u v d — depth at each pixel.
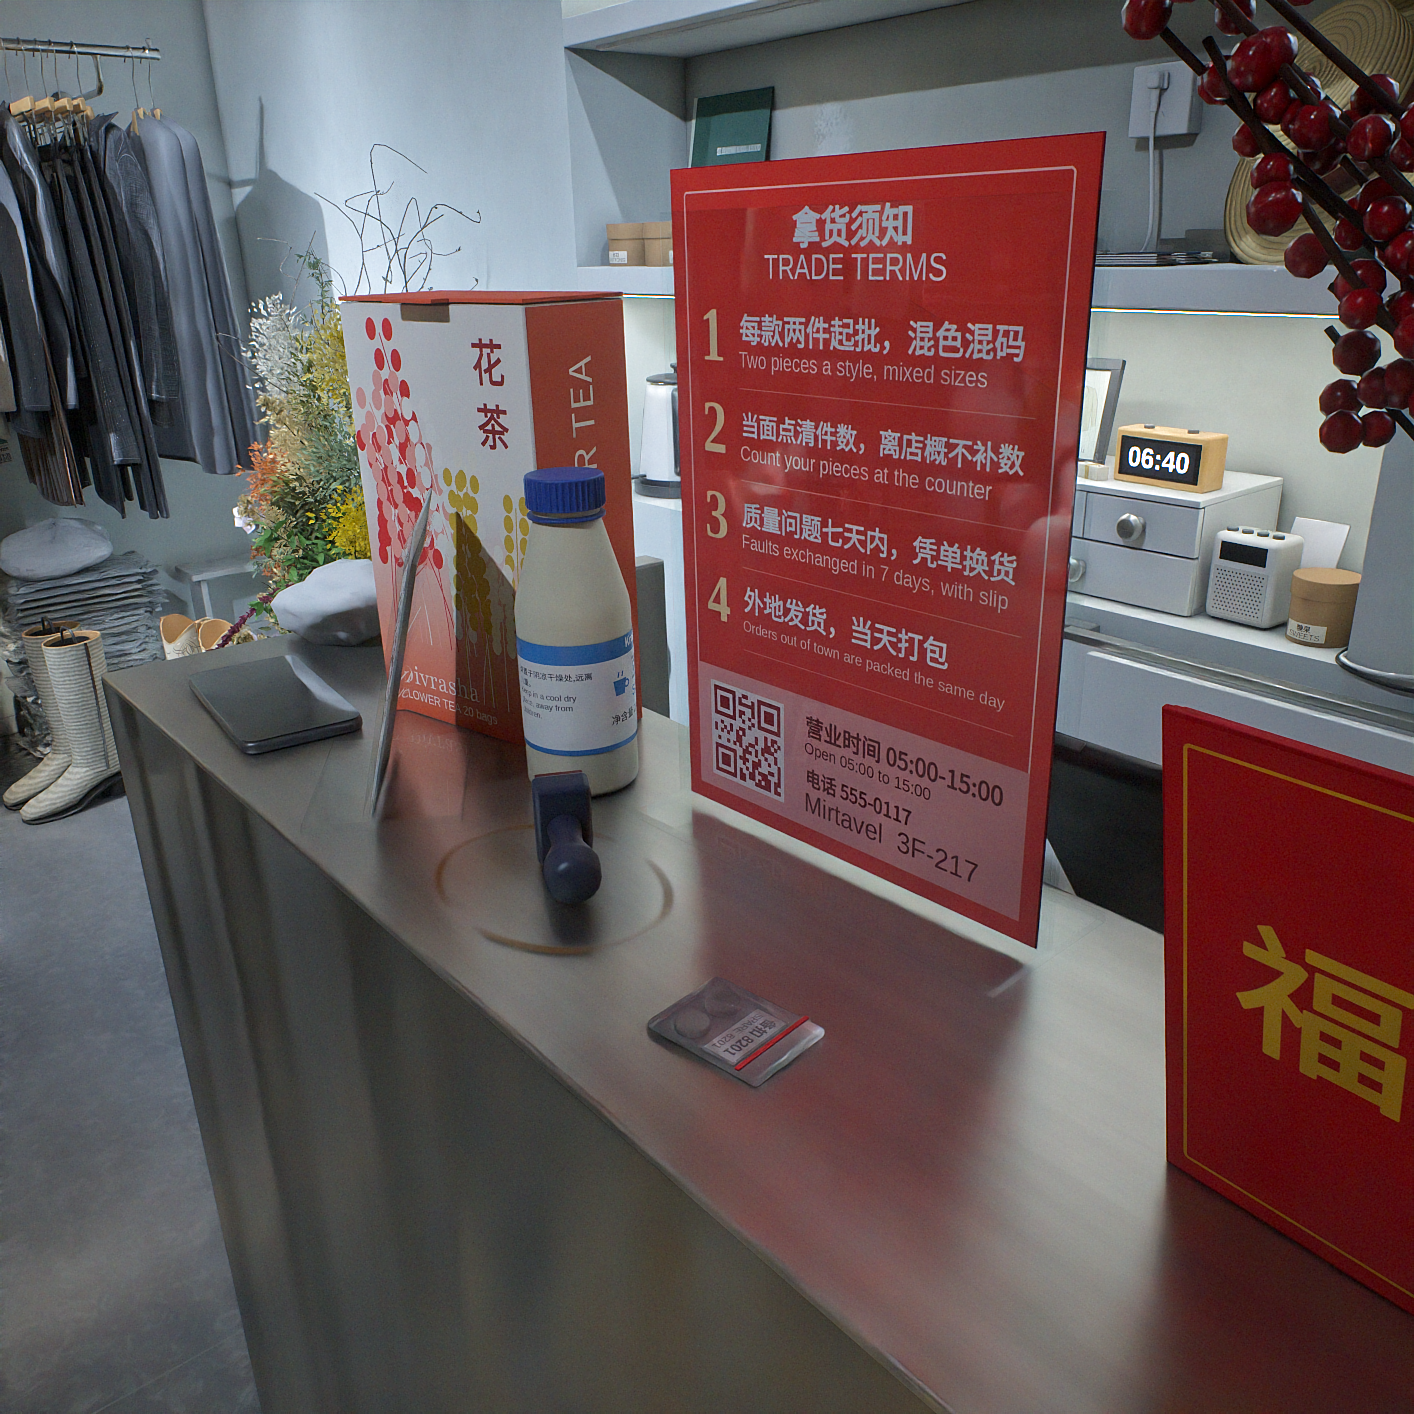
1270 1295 0.331
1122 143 1.680
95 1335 1.515
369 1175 0.642
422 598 0.720
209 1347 1.494
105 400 2.818
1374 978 0.286
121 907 2.505
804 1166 0.381
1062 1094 0.410
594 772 0.629
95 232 2.746
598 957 0.495
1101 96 1.686
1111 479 1.620
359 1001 0.580
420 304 0.645
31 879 2.627
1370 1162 0.312
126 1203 1.724
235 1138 0.886
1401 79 1.259
